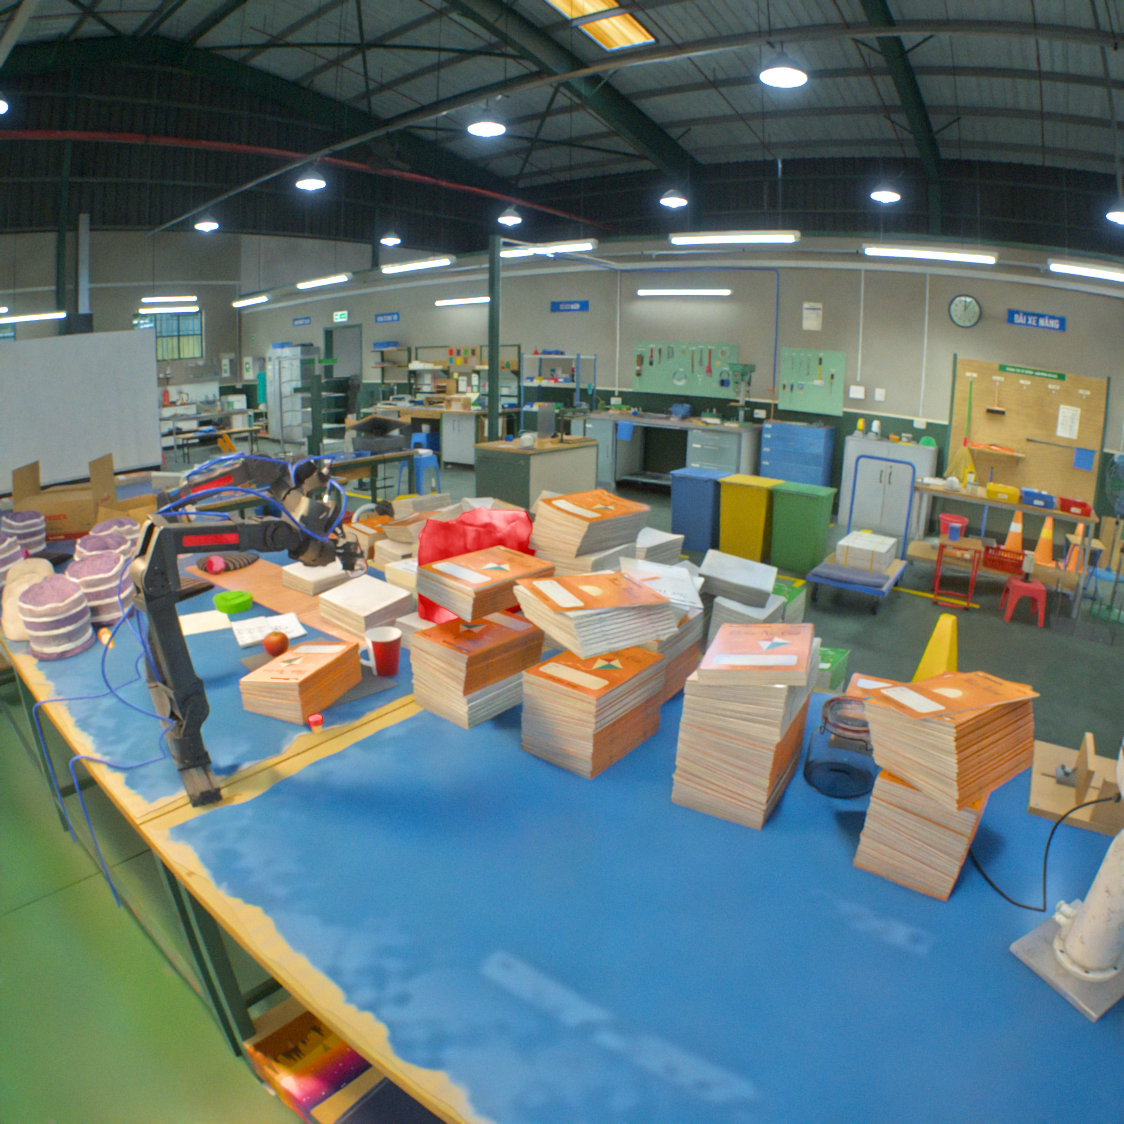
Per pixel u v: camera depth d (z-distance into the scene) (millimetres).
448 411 9239
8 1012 1284
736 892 980
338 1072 1186
